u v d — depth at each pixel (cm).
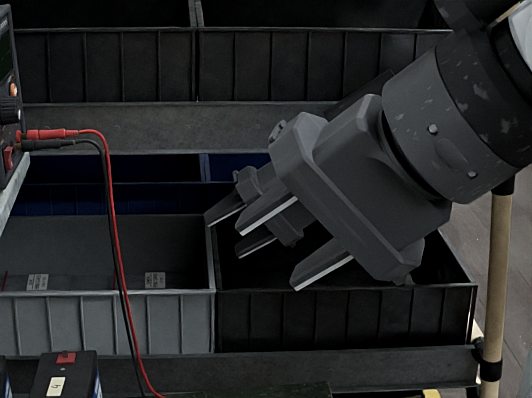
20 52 124.4
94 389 103.2
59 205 180.7
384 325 145.3
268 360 143.3
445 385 147.1
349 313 143.1
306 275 62.5
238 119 128.8
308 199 57.6
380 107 57.7
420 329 146.2
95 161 207.7
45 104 124.9
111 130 127.6
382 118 55.8
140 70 127.0
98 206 181.6
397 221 57.0
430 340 147.1
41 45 124.3
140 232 166.3
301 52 128.2
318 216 58.0
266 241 119.6
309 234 169.5
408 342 146.1
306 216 117.0
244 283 166.9
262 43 127.2
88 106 126.1
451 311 145.5
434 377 147.4
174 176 210.8
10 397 106.4
